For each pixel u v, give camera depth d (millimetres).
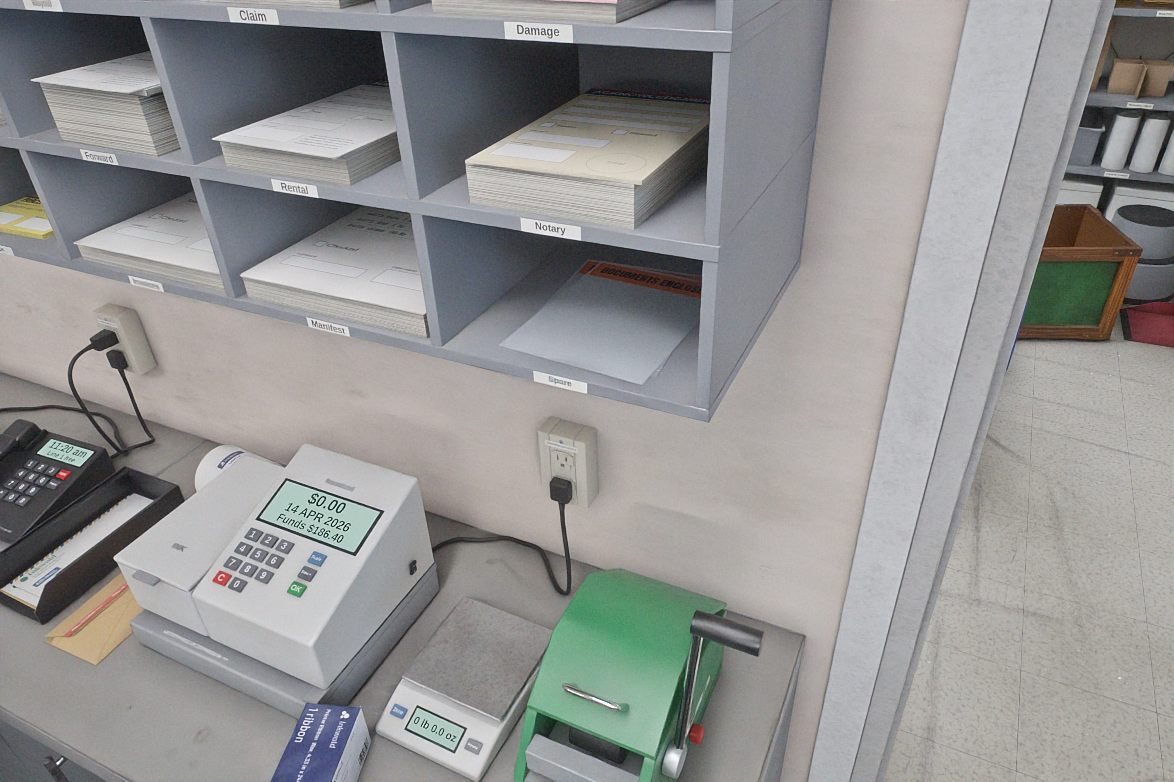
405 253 824
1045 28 655
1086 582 2366
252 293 810
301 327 1268
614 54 818
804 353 907
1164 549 2462
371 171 698
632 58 812
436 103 638
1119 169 3858
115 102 750
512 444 1196
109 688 1102
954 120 715
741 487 1048
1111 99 3708
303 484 1121
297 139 695
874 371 881
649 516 1149
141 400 1601
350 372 1273
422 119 627
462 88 665
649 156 600
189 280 844
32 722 1063
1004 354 835
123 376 1485
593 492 1147
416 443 1293
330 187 679
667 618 910
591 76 841
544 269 845
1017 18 657
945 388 848
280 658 1020
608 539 1212
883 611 1042
